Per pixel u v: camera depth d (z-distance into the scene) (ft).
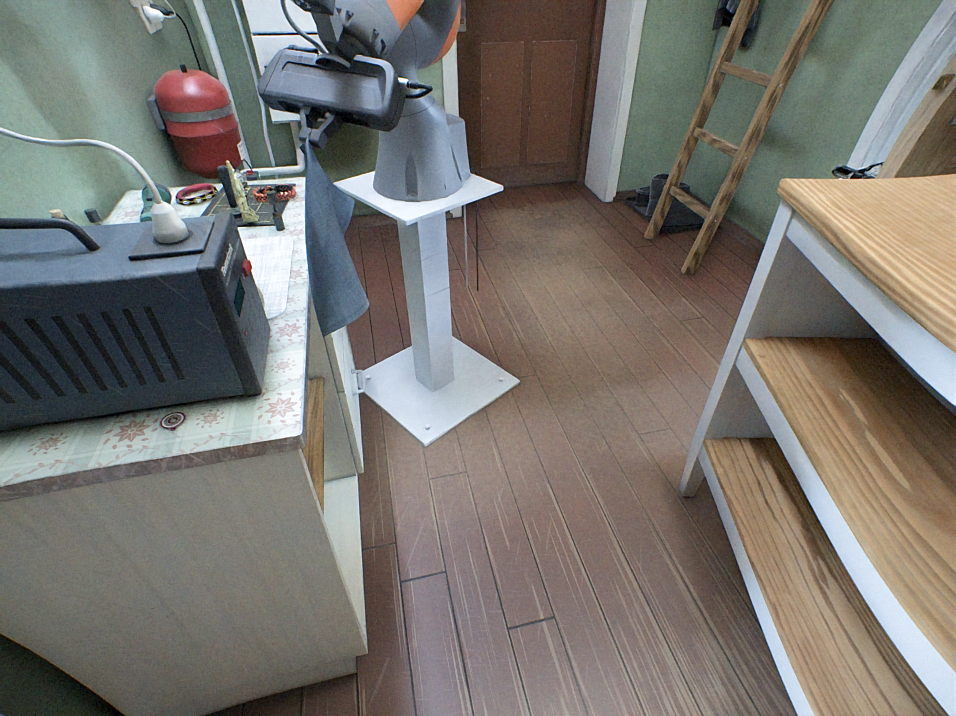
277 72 2.302
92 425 2.177
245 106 7.910
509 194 10.670
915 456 2.850
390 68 2.170
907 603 2.248
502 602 4.119
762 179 8.418
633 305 7.466
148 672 3.031
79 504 2.141
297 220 3.752
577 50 9.620
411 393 5.932
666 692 3.629
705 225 7.653
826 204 2.856
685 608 4.089
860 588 2.508
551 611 4.066
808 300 3.508
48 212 3.278
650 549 4.484
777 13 7.718
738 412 4.180
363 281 7.943
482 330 6.974
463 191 4.543
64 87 3.794
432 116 4.125
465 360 6.405
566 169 10.991
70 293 1.839
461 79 9.449
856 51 6.685
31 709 2.776
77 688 3.012
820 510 2.804
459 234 9.234
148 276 1.868
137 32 5.253
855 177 5.892
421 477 5.058
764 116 6.765
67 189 3.511
